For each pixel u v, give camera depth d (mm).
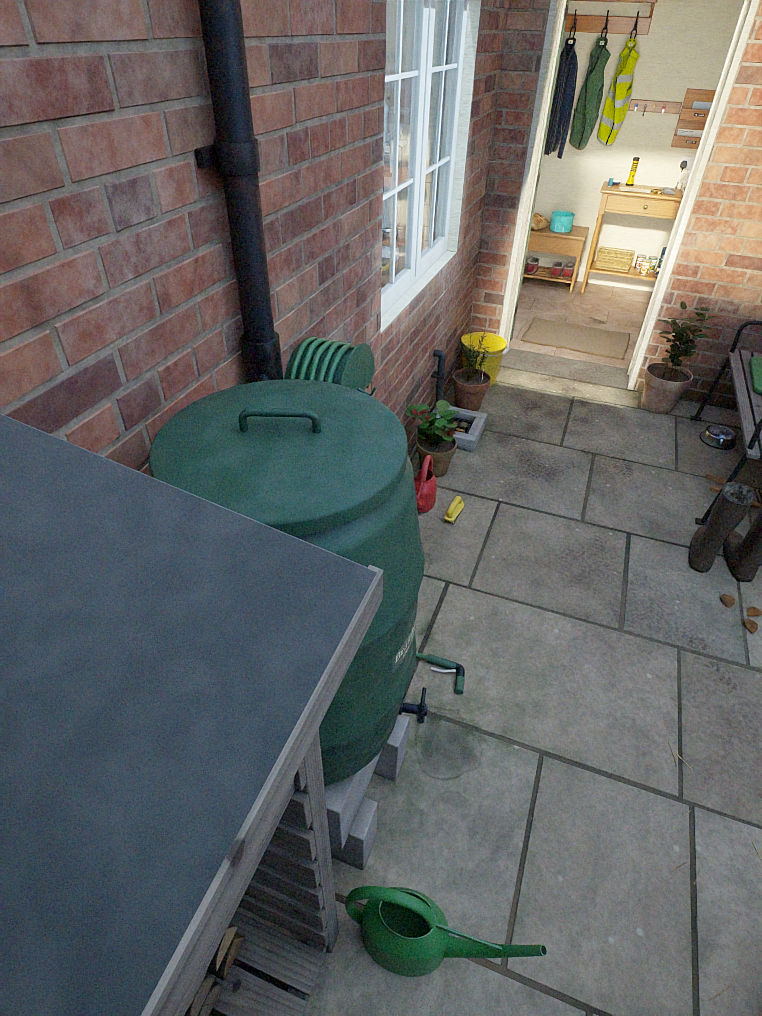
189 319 1154
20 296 803
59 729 469
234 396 1064
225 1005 1289
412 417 2994
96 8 804
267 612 584
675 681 2081
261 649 554
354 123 1609
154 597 573
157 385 1117
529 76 2935
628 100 4293
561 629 2246
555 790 1775
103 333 958
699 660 2153
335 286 1749
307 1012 1365
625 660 2144
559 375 3841
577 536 2652
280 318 1494
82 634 531
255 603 589
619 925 1512
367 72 1611
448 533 2645
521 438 3265
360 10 1485
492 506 2799
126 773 455
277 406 1027
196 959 409
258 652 551
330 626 586
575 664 2125
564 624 2265
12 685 486
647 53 4180
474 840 1661
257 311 1249
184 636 548
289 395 1059
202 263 1148
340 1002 1380
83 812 430
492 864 1615
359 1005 1377
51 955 370
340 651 568
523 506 2811
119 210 925
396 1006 1377
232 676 529
